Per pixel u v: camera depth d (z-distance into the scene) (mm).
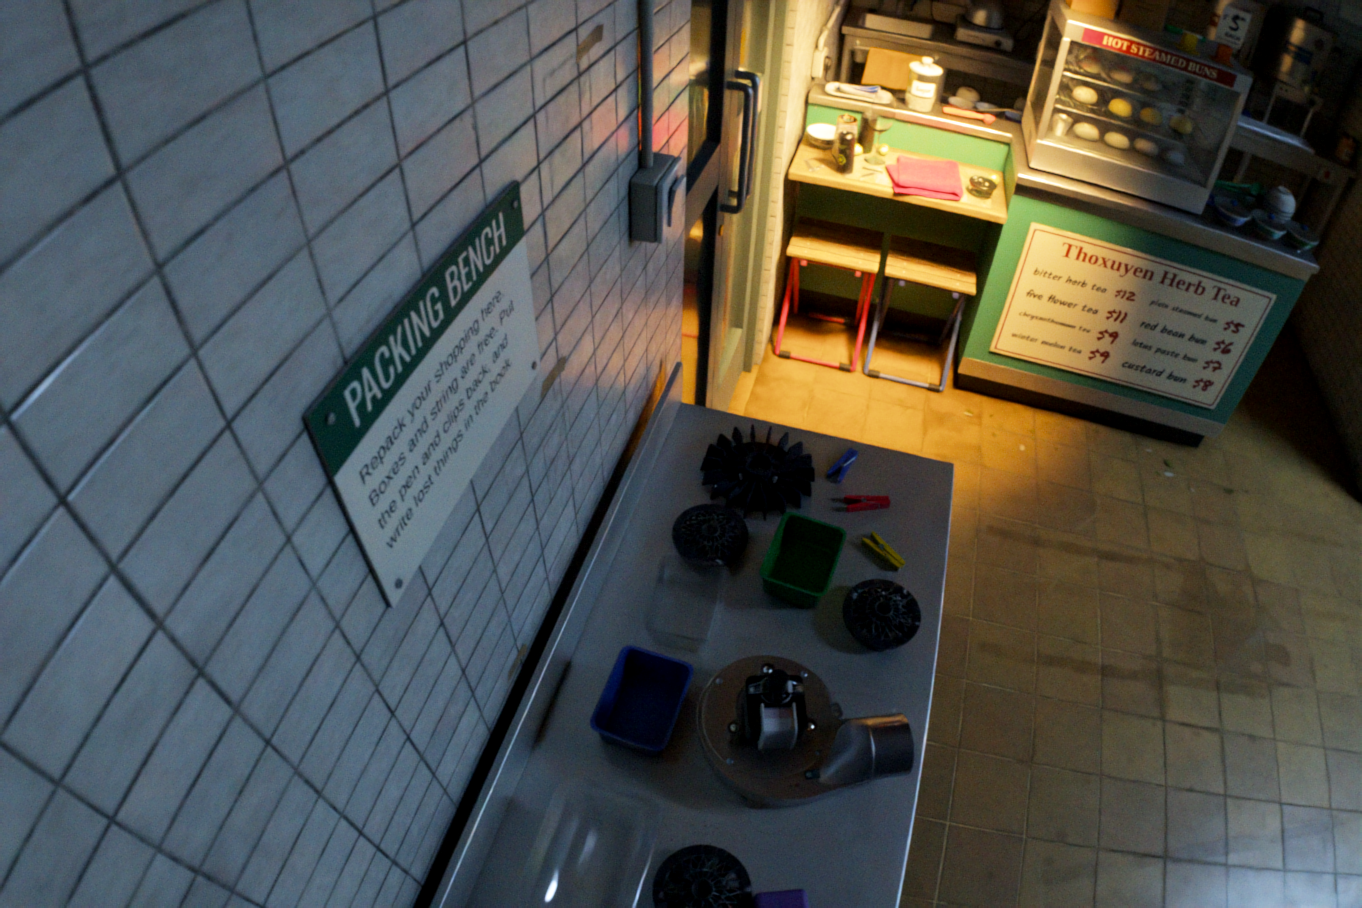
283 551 451
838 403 2668
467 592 748
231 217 345
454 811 822
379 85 428
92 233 265
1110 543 2268
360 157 433
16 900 255
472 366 642
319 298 433
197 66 291
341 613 531
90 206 260
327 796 547
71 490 283
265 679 452
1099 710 1885
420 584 646
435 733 734
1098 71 1879
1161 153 1996
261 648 443
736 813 912
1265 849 1567
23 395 249
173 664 366
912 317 2917
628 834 892
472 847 808
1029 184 2067
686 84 1068
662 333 1283
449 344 595
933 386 2708
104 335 286
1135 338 2309
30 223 233
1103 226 2096
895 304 2872
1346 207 2695
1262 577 2166
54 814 284
